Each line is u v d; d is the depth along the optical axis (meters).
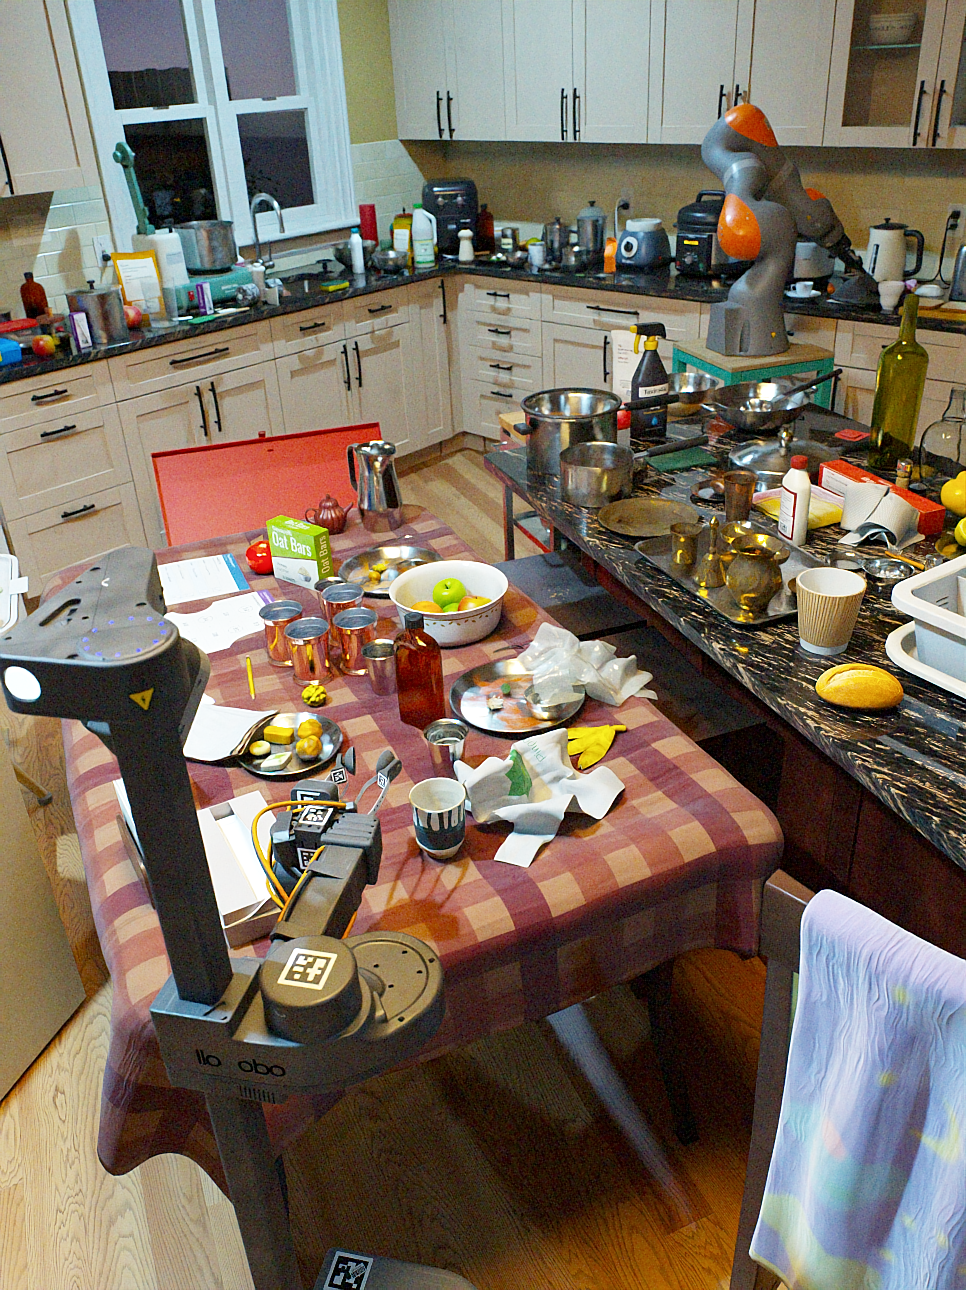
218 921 0.905
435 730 1.695
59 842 2.795
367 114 5.018
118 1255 1.816
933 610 1.518
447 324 4.993
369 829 1.168
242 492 3.742
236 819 1.564
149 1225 1.860
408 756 1.762
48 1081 2.136
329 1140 1.990
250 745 1.787
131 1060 1.353
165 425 4.034
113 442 3.887
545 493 2.322
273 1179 1.067
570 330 4.585
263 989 0.894
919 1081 1.017
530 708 1.821
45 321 3.678
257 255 4.712
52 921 2.169
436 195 5.013
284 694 1.951
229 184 4.624
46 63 3.604
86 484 3.858
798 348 3.462
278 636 2.002
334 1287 1.593
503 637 2.091
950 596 1.638
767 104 3.930
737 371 3.311
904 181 4.013
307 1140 1.992
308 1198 1.890
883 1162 1.070
